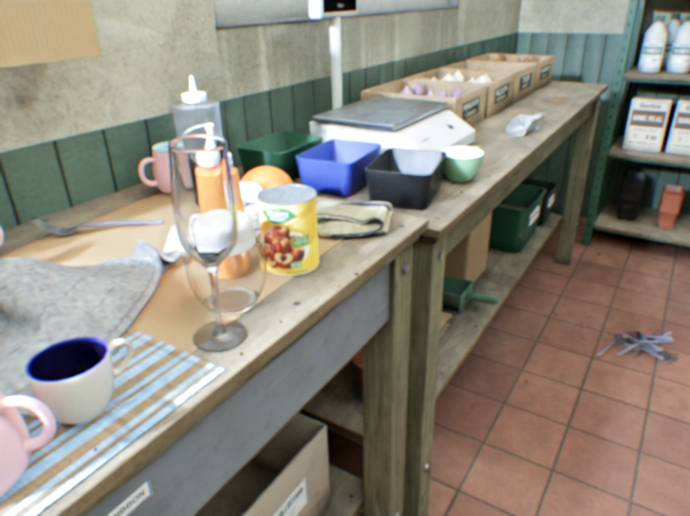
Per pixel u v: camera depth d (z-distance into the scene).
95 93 0.955
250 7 1.292
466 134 1.380
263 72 1.309
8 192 0.869
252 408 0.619
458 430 1.647
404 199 1.014
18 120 0.855
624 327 2.127
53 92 0.892
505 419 1.685
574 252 2.737
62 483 0.411
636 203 2.720
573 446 1.580
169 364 0.541
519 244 2.174
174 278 0.708
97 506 0.433
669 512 1.376
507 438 1.614
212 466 0.579
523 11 2.902
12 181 0.868
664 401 1.744
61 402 0.435
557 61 2.909
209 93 1.179
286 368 0.662
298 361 0.683
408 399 1.162
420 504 1.292
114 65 0.974
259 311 0.632
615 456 1.544
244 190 0.839
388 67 1.826
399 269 0.867
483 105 1.682
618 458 1.537
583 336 2.077
